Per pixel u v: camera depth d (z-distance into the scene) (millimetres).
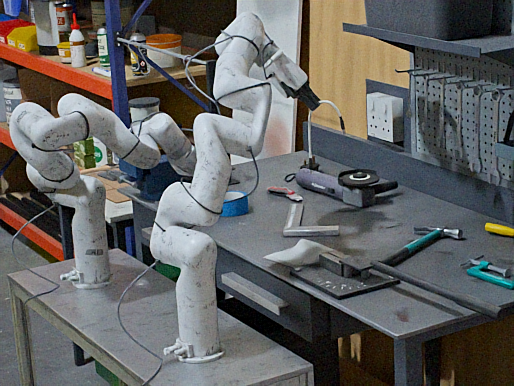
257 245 3346
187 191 2952
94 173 4540
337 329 3137
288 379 2916
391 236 3356
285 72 3300
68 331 3308
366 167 3970
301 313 3130
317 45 4430
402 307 2867
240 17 3216
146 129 3509
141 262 3705
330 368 3955
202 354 2994
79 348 4694
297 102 4599
